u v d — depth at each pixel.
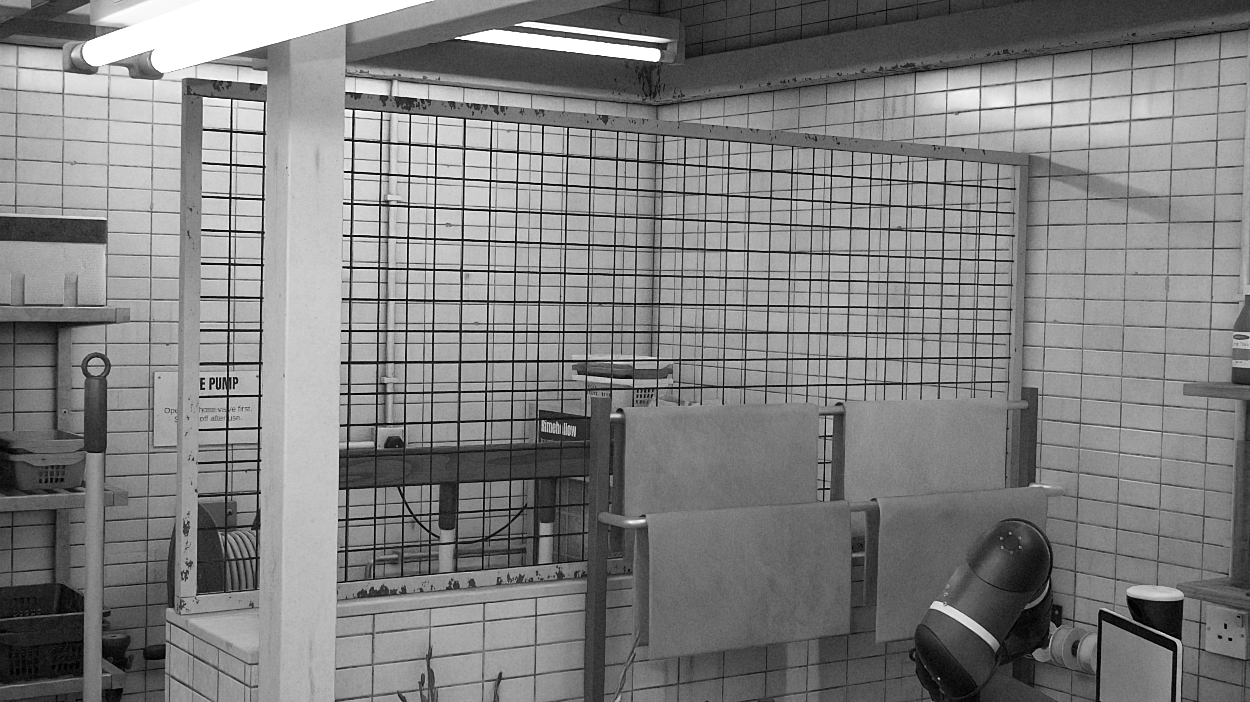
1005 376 3.521
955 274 3.674
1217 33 3.120
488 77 4.216
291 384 2.217
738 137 3.069
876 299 3.881
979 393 3.616
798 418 3.034
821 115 4.039
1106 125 3.333
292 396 2.218
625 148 4.548
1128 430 3.290
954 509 3.131
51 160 3.695
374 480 2.750
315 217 2.226
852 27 3.948
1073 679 3.404
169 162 3.843
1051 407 3.451
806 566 2.929
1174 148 3.200
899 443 3.177
